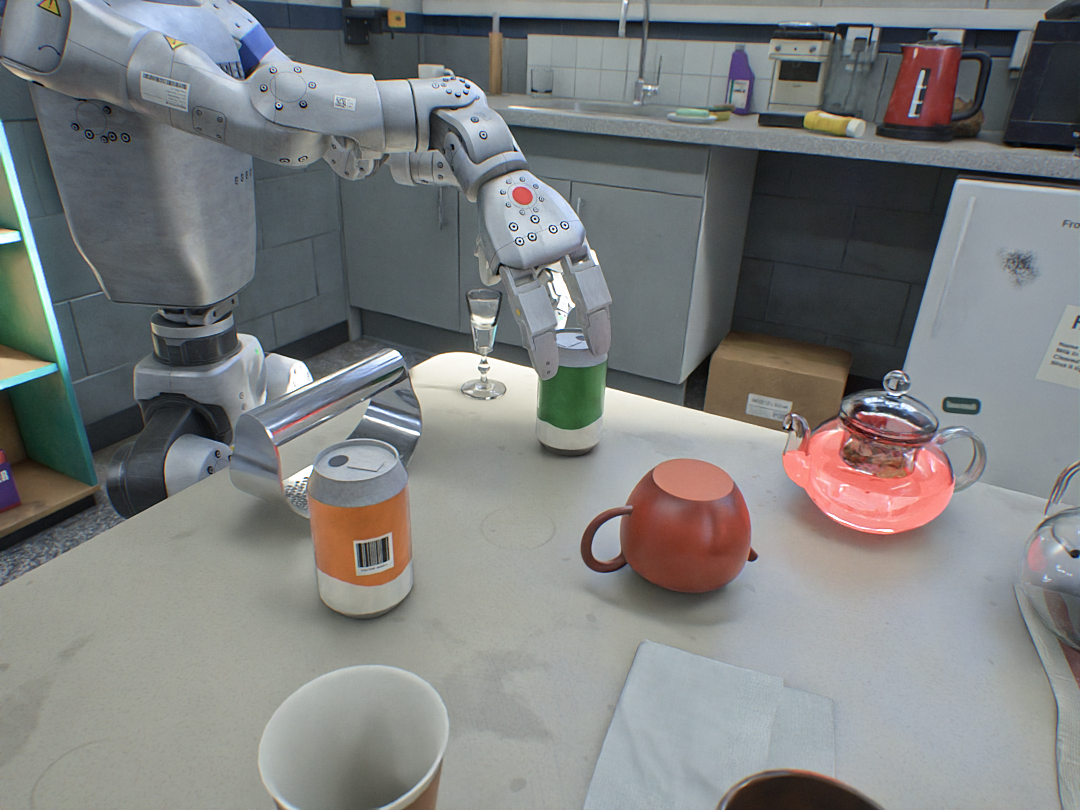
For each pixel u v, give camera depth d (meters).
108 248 0.727
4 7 1.690
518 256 0.604
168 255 0.731
